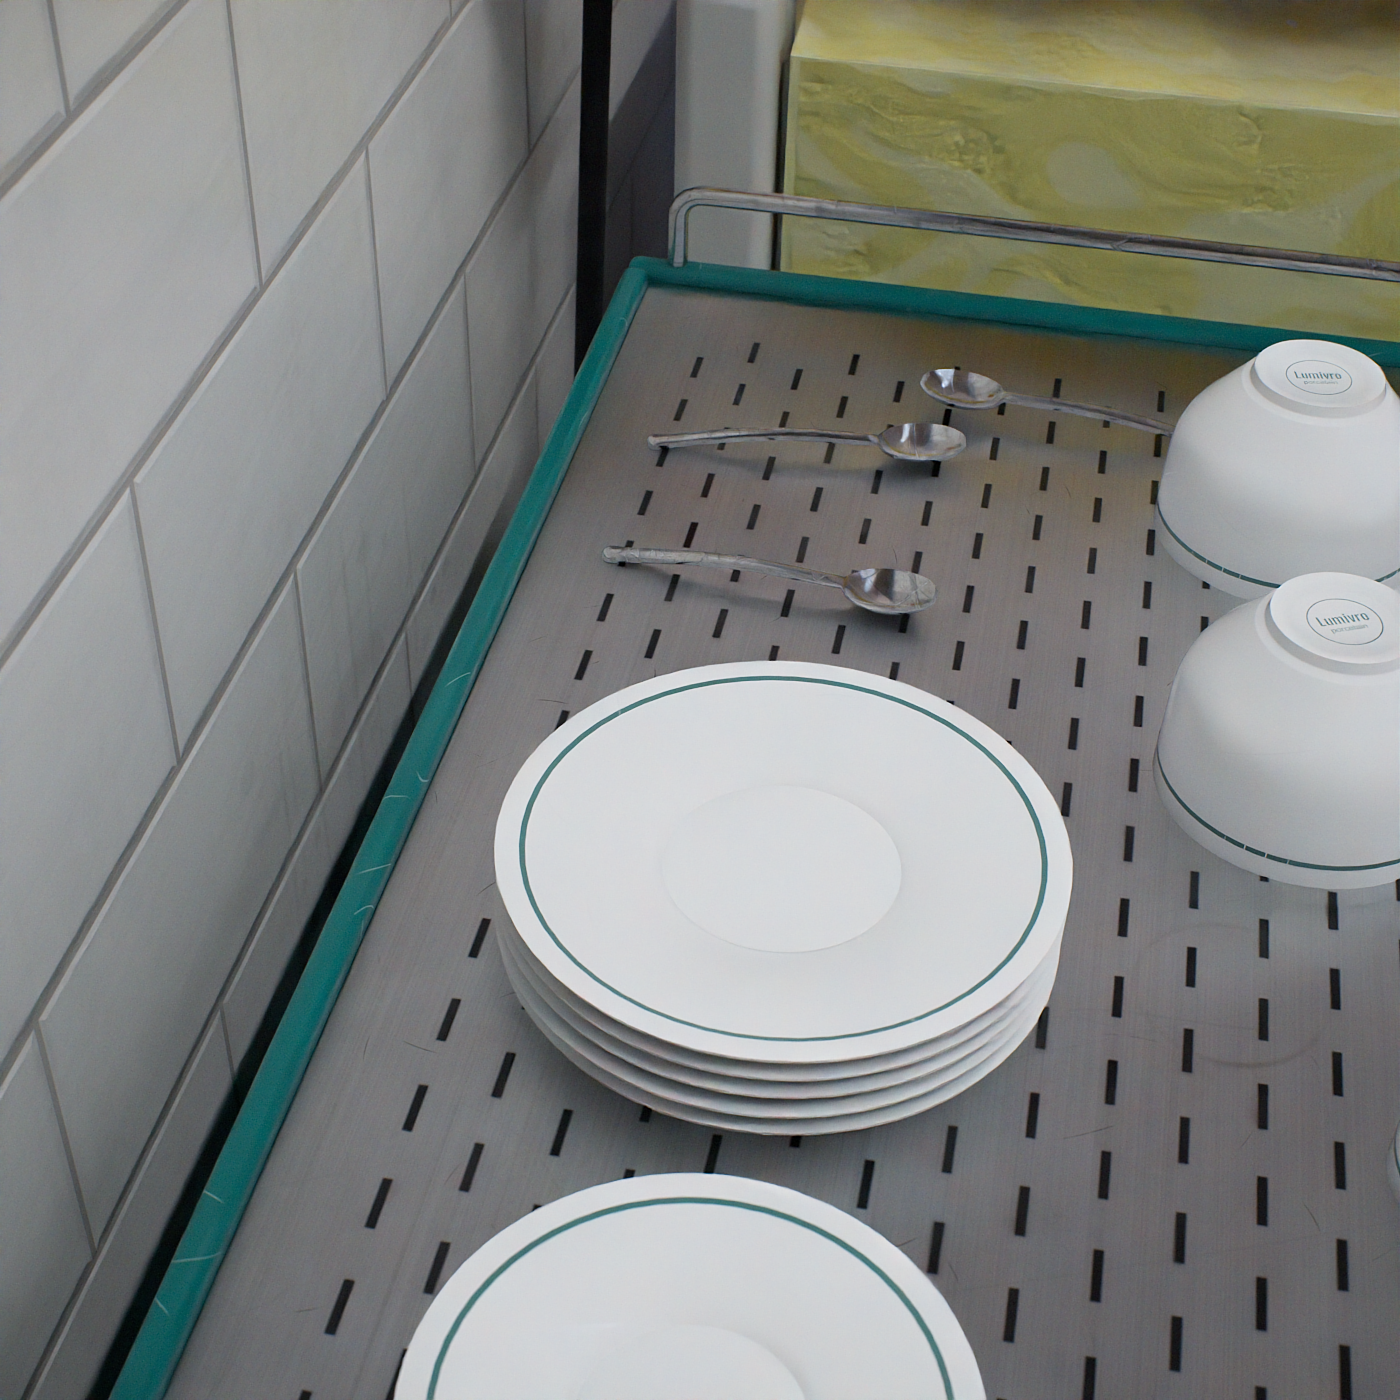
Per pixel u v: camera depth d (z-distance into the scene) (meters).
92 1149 0.620
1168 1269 0.525
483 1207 0.535
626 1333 0.462
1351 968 0.600
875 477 0.776
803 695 0.624
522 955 0.559
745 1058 0.520
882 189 0.998
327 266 0.712
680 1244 0.476
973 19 0.997
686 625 0.711
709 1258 0.474
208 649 0.655
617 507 0.760
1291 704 0.607
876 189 0.998
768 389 0.820
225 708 0.676
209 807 0.675
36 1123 0.580
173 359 0.599
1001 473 0.780
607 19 0.884
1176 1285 0.521
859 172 0.995
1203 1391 0.499
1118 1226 0.534
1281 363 0.725
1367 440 0.704
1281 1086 0.568
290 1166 0.543
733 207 0.856
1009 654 0.702
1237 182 0.963
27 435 0.520
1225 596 0.727
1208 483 0.718
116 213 0.550
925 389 0.806
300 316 0.694
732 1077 0.530
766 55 0.960
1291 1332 0.512
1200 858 0.632
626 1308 0.465
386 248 0.770
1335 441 0.702
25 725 0.540
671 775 0.602
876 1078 0.531
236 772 0.694
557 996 0.549
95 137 0.533
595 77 0.898
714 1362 0.458
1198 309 1.004
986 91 0.960
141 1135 0.656
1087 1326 0.512
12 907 0.547
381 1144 0.549
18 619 0.528
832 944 0.559
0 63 0.481
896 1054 0.528
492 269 0.915
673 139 1.271
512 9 0.889
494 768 0.657
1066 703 0.684
